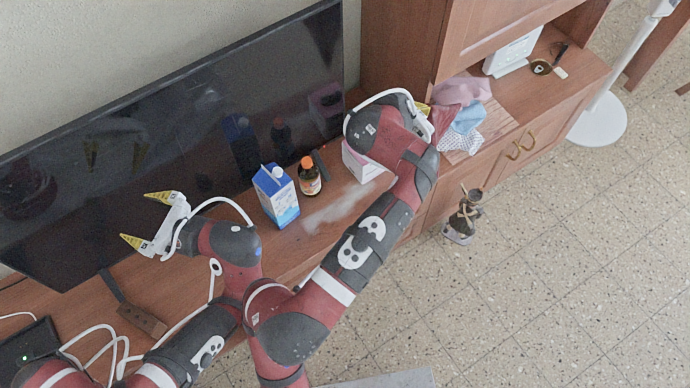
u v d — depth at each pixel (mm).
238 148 1361
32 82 1117
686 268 2067
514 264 2085
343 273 885
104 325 1104
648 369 1895
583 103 1945
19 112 1157
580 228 2152
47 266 1283
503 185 2248
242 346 1954
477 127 1717
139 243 1149
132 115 1052
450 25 1166
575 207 2195
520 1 1270
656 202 2200
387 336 1963
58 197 1114
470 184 1924
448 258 2101
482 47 1344
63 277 1361
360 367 1914
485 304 2013
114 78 1235
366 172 1565
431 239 2139
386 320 1991
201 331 1007
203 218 1113
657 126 2374
